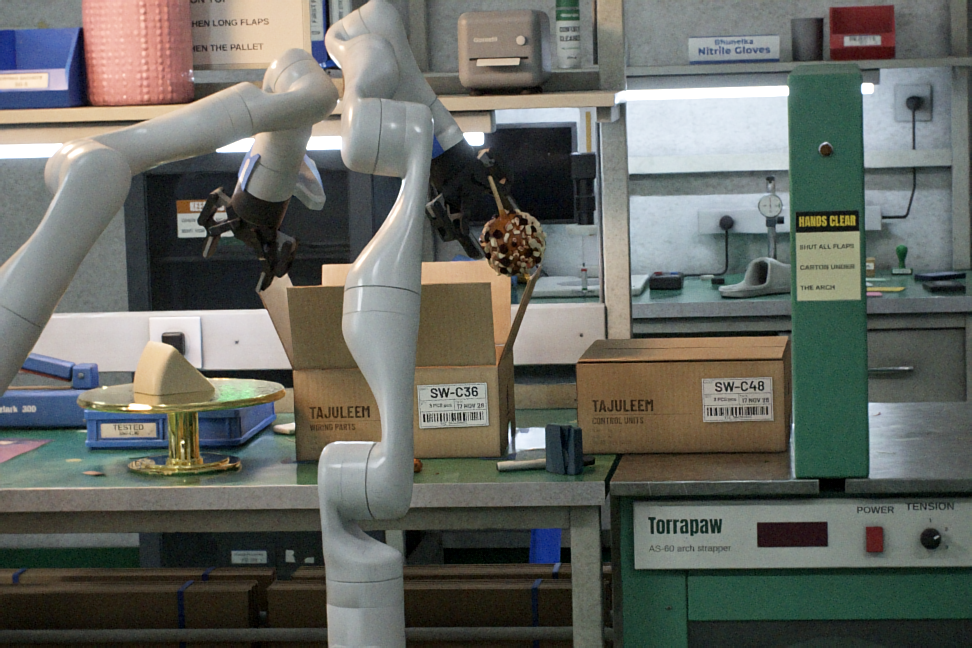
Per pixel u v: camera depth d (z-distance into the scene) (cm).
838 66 432.0
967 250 690.4
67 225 362.1
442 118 378.8
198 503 397.5
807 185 383.0
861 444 386.1
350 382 416.1
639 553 393.1
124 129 371.9
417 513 397.9
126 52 446.9
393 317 340.9
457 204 382.6
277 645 485.7
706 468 399.4
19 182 722.4
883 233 698.4
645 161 697.7
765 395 411.1
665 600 394.7
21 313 361.6
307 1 460.2
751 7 696.1
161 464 412.3
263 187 384.9
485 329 411.4
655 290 664.2
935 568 389.8
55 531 404.4
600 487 390.6
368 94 356.2
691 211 703.3
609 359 414.0
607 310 460.1
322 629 480.1
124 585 493.0
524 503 392.1
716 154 701.0
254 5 461.2
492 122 440.4
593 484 390.7
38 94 446.4
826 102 381.5
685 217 703.6
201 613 485.4
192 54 455.3
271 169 383.4
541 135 693.7
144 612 486.5
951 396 635.2
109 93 448.5
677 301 636.7
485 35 441.5
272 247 394.5
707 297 643.7
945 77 692.5
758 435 412.0
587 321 460.2
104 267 722.3
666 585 394.4
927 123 694.2
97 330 469.9
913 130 690.0
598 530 394.7
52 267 362.4
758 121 698.9
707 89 673.2
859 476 386.7
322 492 337.9
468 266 444.3
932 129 694.2
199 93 466.9
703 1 697.3
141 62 447.2
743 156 694.7
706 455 411.3
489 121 439.9
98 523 403.5
